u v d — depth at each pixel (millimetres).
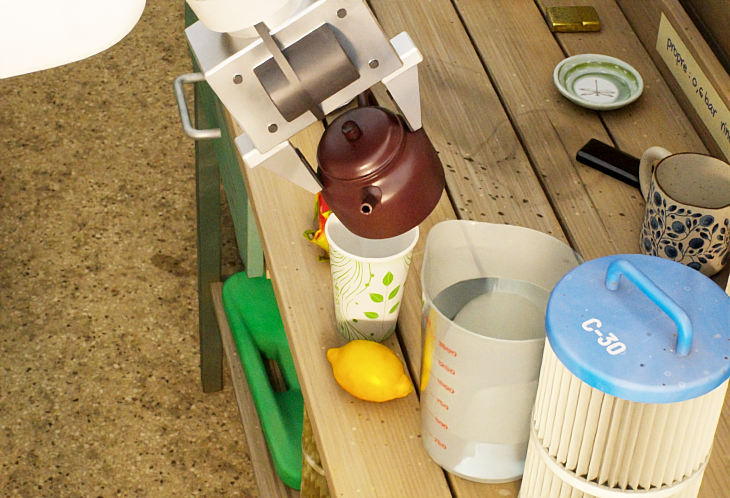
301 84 1013
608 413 1065
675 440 1076
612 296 1090
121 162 2962
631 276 1068
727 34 1739
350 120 1102
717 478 1373
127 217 2848
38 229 2813
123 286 2715
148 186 2914
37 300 2679
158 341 2622
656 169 1540
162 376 2563
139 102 3102
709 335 1066
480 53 1838
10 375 2548
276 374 2259
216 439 2470
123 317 2659
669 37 1793
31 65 909
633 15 1891
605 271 1109
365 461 1372
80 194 2889
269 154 1082
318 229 1594
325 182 1122
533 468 1148
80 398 2519
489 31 1869
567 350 1051
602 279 1102
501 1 1918
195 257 2777
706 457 1121
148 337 2627
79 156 2970
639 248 1594
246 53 1011
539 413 1125
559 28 1868
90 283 2716
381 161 1092
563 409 1089
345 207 1111
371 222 1115
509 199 1642
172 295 2704
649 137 1731
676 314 1041
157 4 3360
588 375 1041
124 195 2892
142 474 2409
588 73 1798
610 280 1091
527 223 1615
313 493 1917
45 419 2482
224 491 2393
